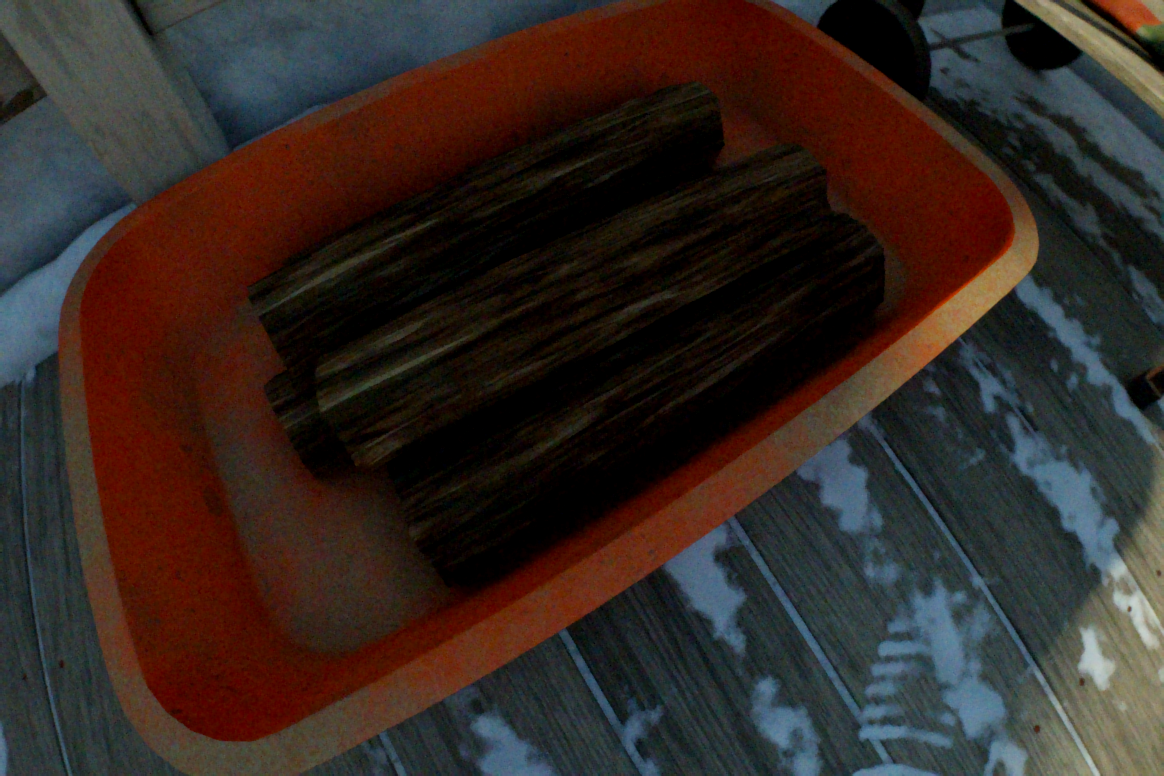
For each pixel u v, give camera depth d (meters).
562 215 0.394
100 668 0.311
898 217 0.461
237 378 0.418
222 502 0.363
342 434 0.296
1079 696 0.300
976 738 0.296
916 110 0.413
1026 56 0.667
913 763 0.293
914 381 0.423
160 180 0.392
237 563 0.339
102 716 0.295
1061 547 0.354
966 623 0.334
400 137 0.444
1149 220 0.529
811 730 0.308
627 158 0.395
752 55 0.519
